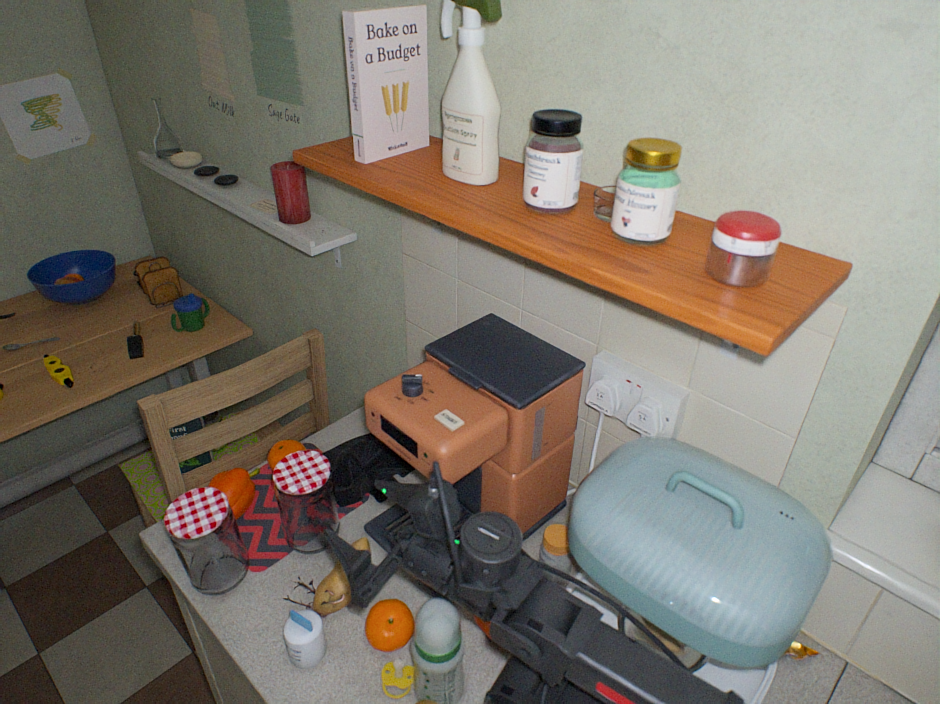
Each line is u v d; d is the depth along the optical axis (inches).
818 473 32.48
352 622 36.74
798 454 32.85
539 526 42.01
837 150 26.23
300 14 47.09
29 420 60.35
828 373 30.11
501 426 34.36
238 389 54.25
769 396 32.36
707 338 33.55
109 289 81.29
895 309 27.04
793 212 28.38
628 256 27.44
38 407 61.93
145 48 67.31
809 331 29.65
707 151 30.00
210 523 34.97
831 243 27.79
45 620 75.08
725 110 28.70
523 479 37.65
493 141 33.38
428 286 48.65
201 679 69.59
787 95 26.73
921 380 33.69
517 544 24.83
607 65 31.81
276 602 37.74
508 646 25.36
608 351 38.69
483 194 33.28
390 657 35.05
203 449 55.49
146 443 100.22
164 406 50.76
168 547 40.88
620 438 40.79
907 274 26.22
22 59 71.64
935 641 31.29
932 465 34.99
